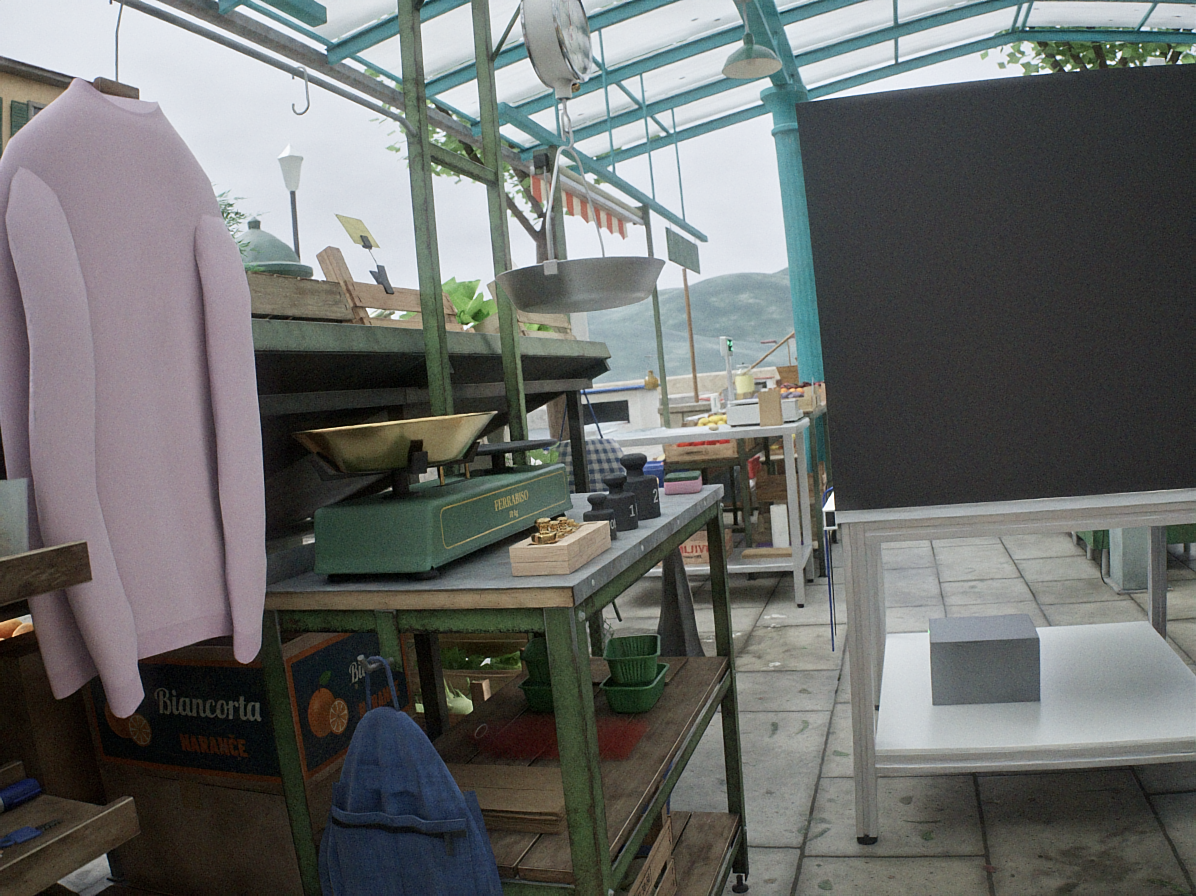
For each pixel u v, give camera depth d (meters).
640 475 1.437
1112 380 1.719
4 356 0.725
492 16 5.794
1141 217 1.667
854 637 1.948
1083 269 1.716
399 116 1.434
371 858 1.039
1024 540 5.136
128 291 0.851
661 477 5.048
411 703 1.754
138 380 0.863
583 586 1.007
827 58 7.666
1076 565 4.365
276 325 1.234
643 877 1.382
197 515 0.946
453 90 6.851
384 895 1.042
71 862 0.635
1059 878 1.696
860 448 1.893
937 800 2.145
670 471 5.025
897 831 2.021
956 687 2.144
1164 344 1.678
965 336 1.804
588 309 1.703
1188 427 1.677
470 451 1.213
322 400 1.415
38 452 0.726
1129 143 1.658
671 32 6.766
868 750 1.960
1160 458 1.701
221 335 0.965
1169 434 1.691
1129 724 1.855
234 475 0.972
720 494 1.779
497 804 1.165
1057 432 1.764
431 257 1.553
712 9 6.499
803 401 4.789
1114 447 1.729
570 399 2.669
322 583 1.123
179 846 1.495
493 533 1.236
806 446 6.826
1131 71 1.638
